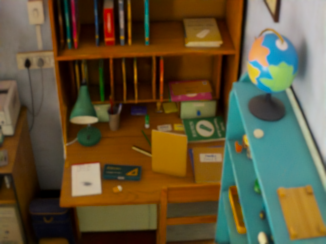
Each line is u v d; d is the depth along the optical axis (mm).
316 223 1250
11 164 2529
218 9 2642
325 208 1294
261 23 2088
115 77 2842
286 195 1331
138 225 3072
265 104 1608
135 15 2636
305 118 1565
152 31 2572
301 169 1414
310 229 1235
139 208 2989
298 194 1332
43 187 3304
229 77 2630
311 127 1509
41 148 3119
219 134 2698
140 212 3008
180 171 2454
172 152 2401
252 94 1698
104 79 2845
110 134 2718
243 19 2441
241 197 1665
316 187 1356
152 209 3000
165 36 2532
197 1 2610
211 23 2592
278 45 1463
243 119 1595
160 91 2714
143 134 2718
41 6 2561
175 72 2847
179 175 2470
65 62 2690
